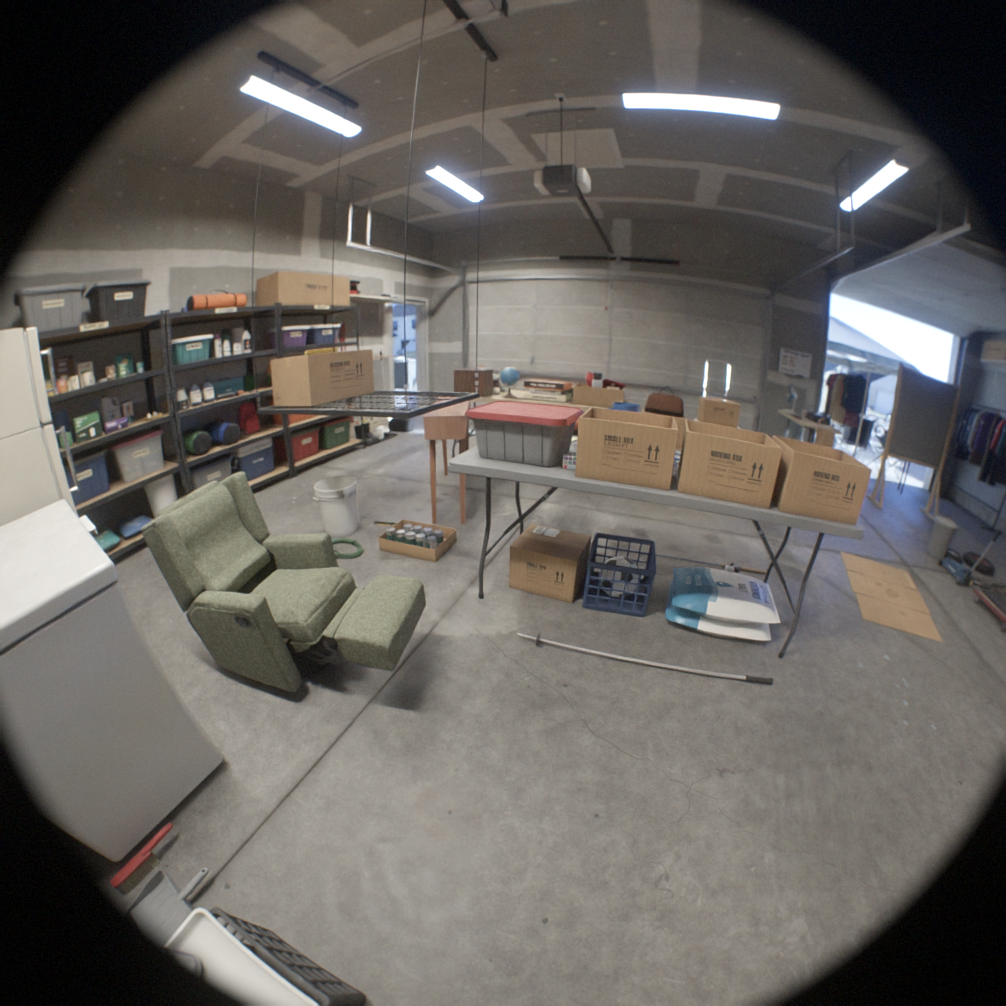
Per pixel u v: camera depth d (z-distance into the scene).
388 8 0.896
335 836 0.824
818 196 2.404
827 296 3.983
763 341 4.699
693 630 1.770
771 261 4.196
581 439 1.490
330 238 3.895
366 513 2.961
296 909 0.576
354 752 1.131
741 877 0.669
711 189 3.121
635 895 0.688
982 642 1.232
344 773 1.045
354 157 2.692
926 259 1.905
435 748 1.189
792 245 3.943
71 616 0.501
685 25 0.930
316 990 0.302
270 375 3.509
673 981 0.438
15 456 0.776
